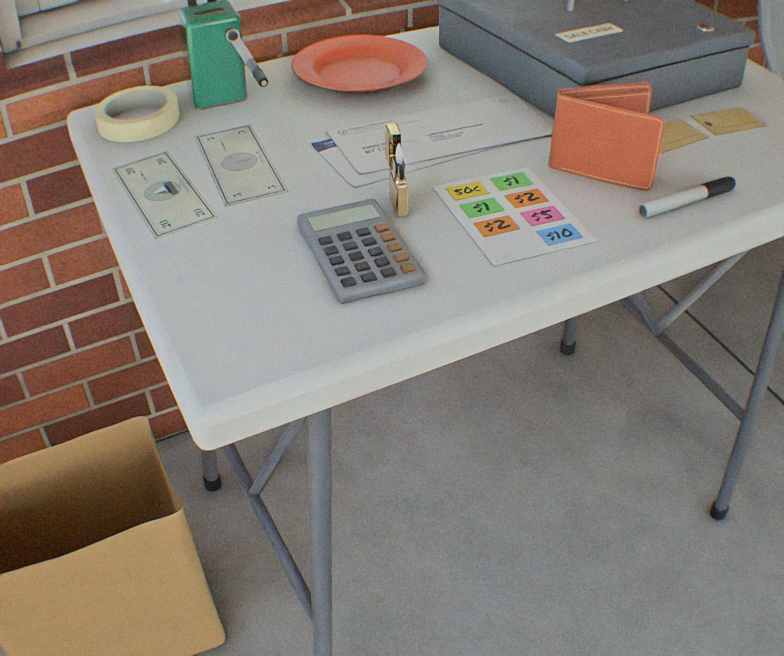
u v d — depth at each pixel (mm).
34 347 1326
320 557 918
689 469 1524
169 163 907
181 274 763
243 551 1401
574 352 1760
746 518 1436
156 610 1131
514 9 1024
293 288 748
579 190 866
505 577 1364
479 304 732
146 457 1197
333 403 695
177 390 667
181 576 1109
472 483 1510
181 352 688
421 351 706
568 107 844
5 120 1055
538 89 981
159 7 1150
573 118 849
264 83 961
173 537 1050
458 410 1641
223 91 996
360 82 1037
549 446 1573
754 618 1282
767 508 1450
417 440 1586
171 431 1586
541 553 1398
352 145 924
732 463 1334
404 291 745
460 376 1709
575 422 1616
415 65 1044
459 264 773
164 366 695
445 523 1446
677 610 1304
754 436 1580
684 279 1942
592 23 997
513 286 750
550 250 787
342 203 846
